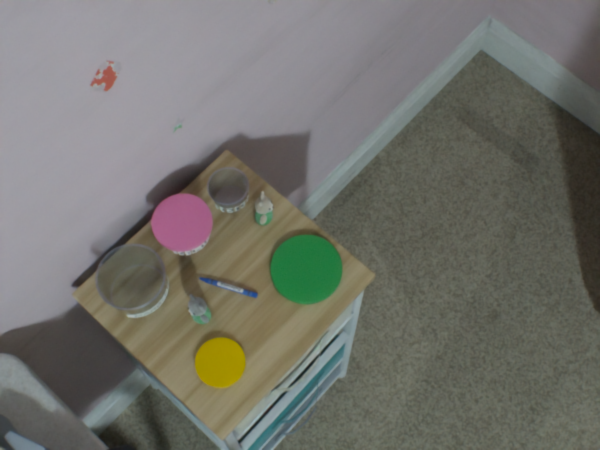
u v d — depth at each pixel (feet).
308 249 4.162
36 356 4.424
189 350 3.997
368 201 6.779
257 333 4.030
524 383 6.212
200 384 3.935
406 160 6.922
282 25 4.115
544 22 6.582
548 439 6.056
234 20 3.712
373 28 5.108
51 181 3.411
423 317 6.406
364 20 4.909
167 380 3.942
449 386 6.203
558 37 6.592
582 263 6.577
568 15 6.334
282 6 3.982
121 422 6.096
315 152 5.809
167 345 4.007
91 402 5.598
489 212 6.744
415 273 6.542
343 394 6.178
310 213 6.551
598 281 6.520
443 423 6.099
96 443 3.674
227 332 4.032
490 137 7.007
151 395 6.172
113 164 3.716
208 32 3.605
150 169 4.028
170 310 4.074
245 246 4.203
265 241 4.213
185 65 3.637
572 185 6.838
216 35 3.675
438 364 6.266
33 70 2.860
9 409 3.726
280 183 5.662
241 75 4.125
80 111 3.243
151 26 3.239
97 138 3.469
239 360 3.946
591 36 6.321
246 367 3.967
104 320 4.053
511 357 6.288
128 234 4.317
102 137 3.494
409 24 5.578
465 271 6.550
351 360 6.276
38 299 4.010
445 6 5.925
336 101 5.455
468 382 6.214
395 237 6.659
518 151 6.957
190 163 4.336
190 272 4.149
